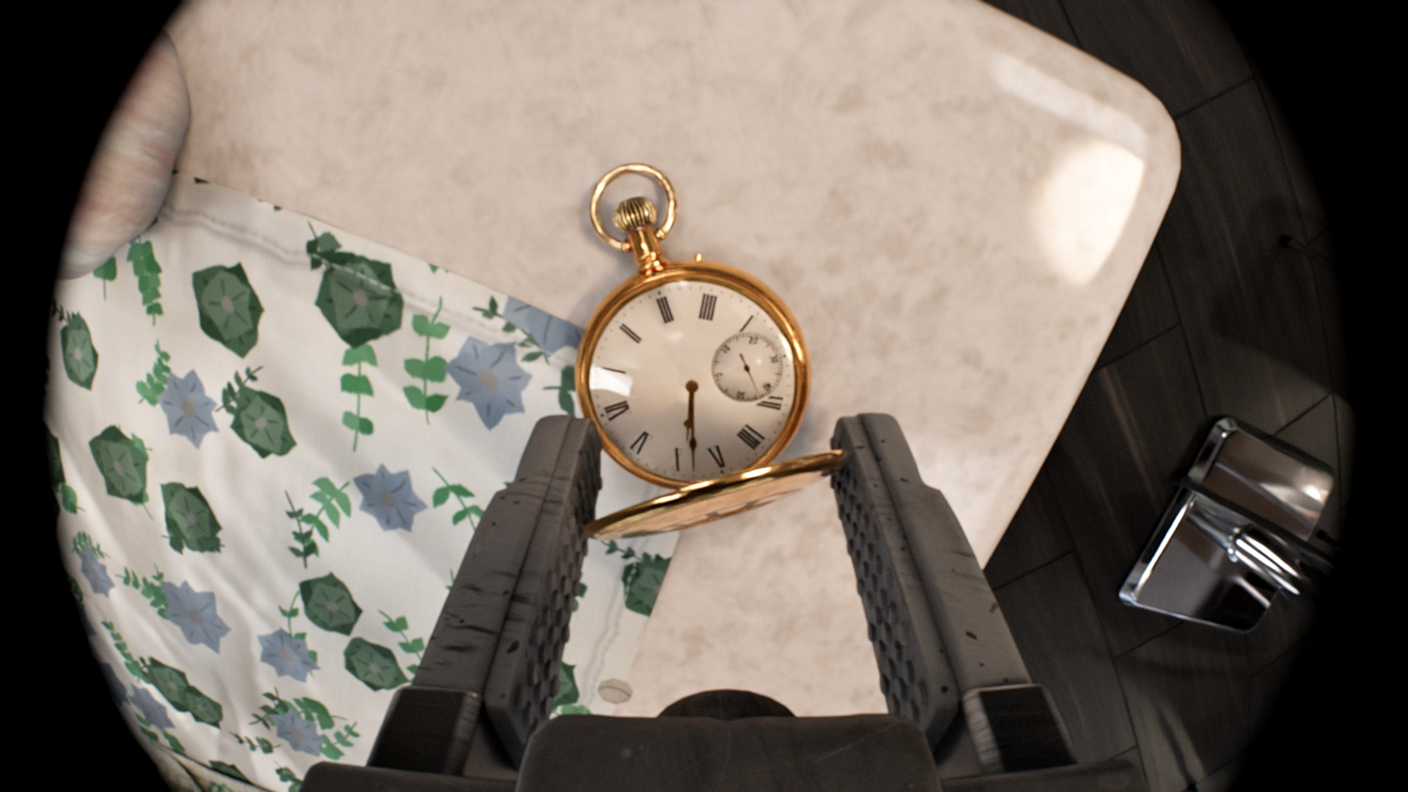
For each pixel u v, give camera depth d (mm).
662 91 108
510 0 104
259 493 137
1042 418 125
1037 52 104
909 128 109
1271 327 852
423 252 119
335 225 118
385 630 148
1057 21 740
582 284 120
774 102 108
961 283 117
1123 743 1126
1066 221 112
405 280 120
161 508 140
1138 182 109
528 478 91
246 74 108
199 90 109
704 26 105
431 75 108
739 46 105
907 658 69
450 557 140
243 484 136
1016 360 121
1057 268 115
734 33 105
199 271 120
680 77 107
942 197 112
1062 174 110
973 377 123
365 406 129
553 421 103
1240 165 779
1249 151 771
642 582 139
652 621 144
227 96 110
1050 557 990
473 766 56
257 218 117
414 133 112
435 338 124
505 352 124
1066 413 128
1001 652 64
